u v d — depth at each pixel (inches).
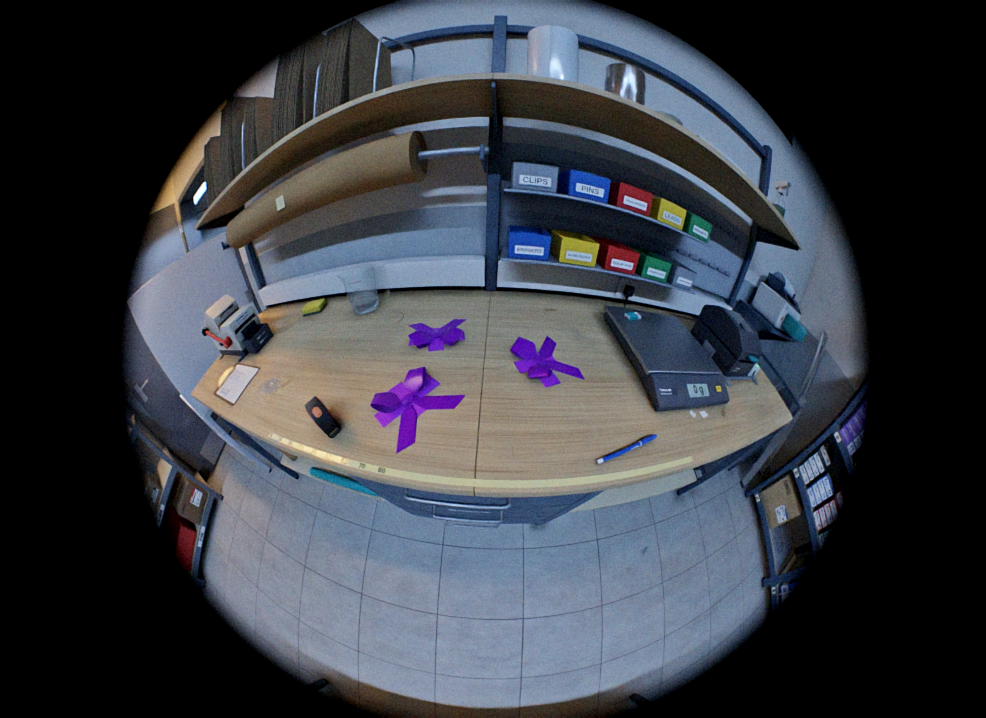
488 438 13.89
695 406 14.84
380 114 9.65
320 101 5.01
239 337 16.96
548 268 26.44
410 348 20.41
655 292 27.10
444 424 14.53
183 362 11.43
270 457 28.68
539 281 27.76
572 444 13.56
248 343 17.72
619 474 11.68
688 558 23.04
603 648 12.32
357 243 26.08
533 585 26.34
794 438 20.52
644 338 19.86
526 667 11.41
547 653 13.83
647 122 7.90
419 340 19.99
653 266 20.68
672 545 27.12
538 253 21.21
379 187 15.68
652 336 20.29
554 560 30.11
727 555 18.28
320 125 7.18
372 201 22.05
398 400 15.34
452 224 25.36
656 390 15.28
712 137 8.91
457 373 18.17
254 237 15.27
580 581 25.96
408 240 26.60
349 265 27.62
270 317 26.72
